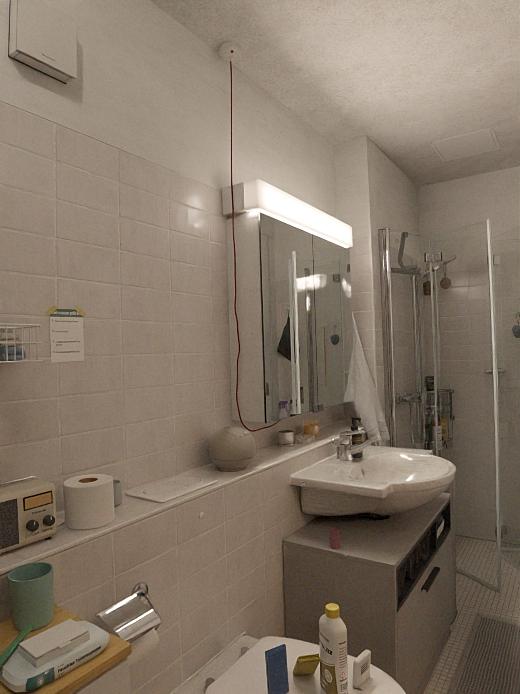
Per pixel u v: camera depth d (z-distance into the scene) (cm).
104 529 102.0
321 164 242.7
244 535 143.7
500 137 248.7
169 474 144.6
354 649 146.0
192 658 122.3
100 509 103.3
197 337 157.7
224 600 134.4
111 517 106.1
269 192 167.8
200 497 127.7
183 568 121.0
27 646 68.0
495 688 164.7
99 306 125.2
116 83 131.9
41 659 66.0
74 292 118.9
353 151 249.8
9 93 105.5
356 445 185.3
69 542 95.1
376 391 243.5
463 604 225.2
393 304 271.4
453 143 255.6
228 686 110.4
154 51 144.8
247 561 144.5
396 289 256.1
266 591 152.7
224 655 130.4
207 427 160.3
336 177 255.7
